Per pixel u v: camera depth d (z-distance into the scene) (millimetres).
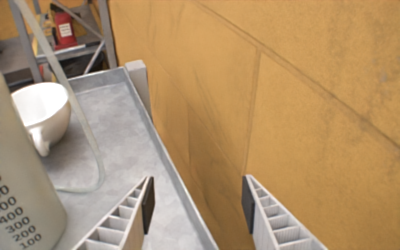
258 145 348
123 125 417
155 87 792
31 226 233
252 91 328
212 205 589
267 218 125
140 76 483
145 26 720
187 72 516
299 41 234
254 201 145
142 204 144
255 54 301
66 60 2141
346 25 185
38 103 404
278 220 126
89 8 1932
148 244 277
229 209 501
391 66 162
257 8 274
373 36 168
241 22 308
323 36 207
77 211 305
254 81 318
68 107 367
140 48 847
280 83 275
